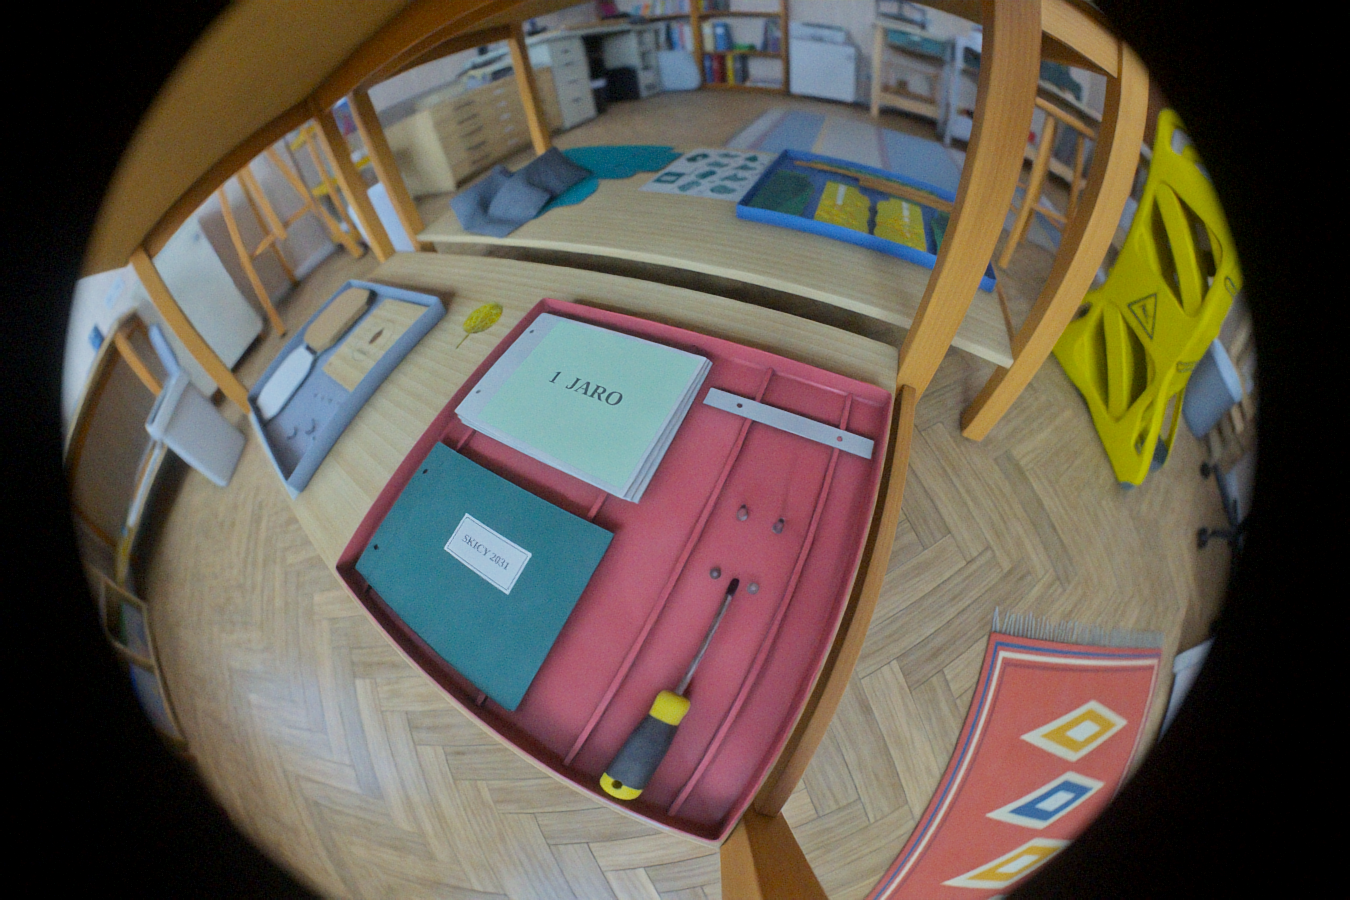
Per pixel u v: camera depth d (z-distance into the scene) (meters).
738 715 0.245
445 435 0.441
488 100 1.503
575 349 0.469
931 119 2.177
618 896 0.211
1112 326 0.425
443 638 0.287
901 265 0.556
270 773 0.217
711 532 0.343
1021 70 0.110
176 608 0.407
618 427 0.395
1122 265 0.344
